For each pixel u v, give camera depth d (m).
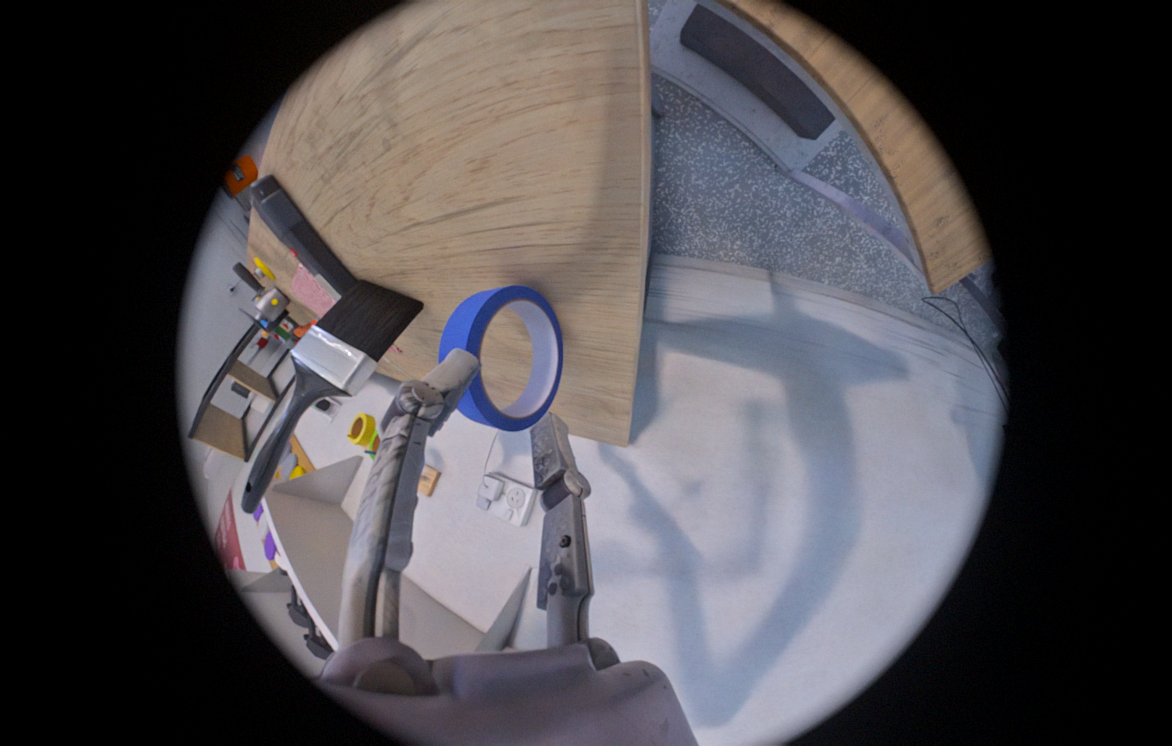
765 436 0.443
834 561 0.259
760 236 0.695
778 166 0.419
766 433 0.447
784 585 0.266
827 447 0.395
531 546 0.381
